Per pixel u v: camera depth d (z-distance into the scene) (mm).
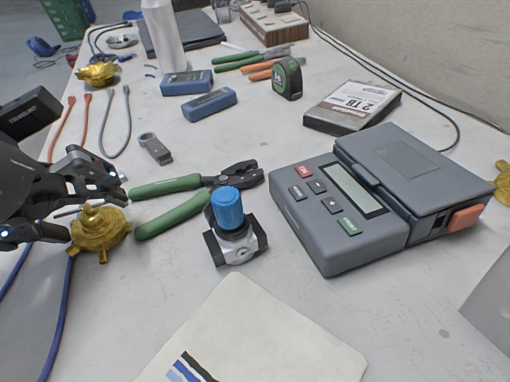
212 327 297
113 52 947
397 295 302
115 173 330
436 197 308
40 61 3313
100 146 554
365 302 300
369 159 362
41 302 344
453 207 308
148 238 391
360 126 469
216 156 504
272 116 575
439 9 577
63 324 318
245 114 593
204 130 567
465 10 537
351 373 254
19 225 304
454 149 446
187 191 448
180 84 666
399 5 660
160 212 423
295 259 343
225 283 326
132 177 488
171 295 329
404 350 268
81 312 328
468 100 557
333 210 328
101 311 326
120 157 532
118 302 331
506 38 492
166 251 372
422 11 610
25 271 377
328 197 343
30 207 299
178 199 438
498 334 259
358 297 304
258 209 405
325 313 296
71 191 479
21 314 337
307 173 377
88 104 695
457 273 312
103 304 332
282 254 349
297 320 290
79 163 280
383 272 320
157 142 515
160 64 753
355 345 274
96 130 610
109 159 532
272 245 360
